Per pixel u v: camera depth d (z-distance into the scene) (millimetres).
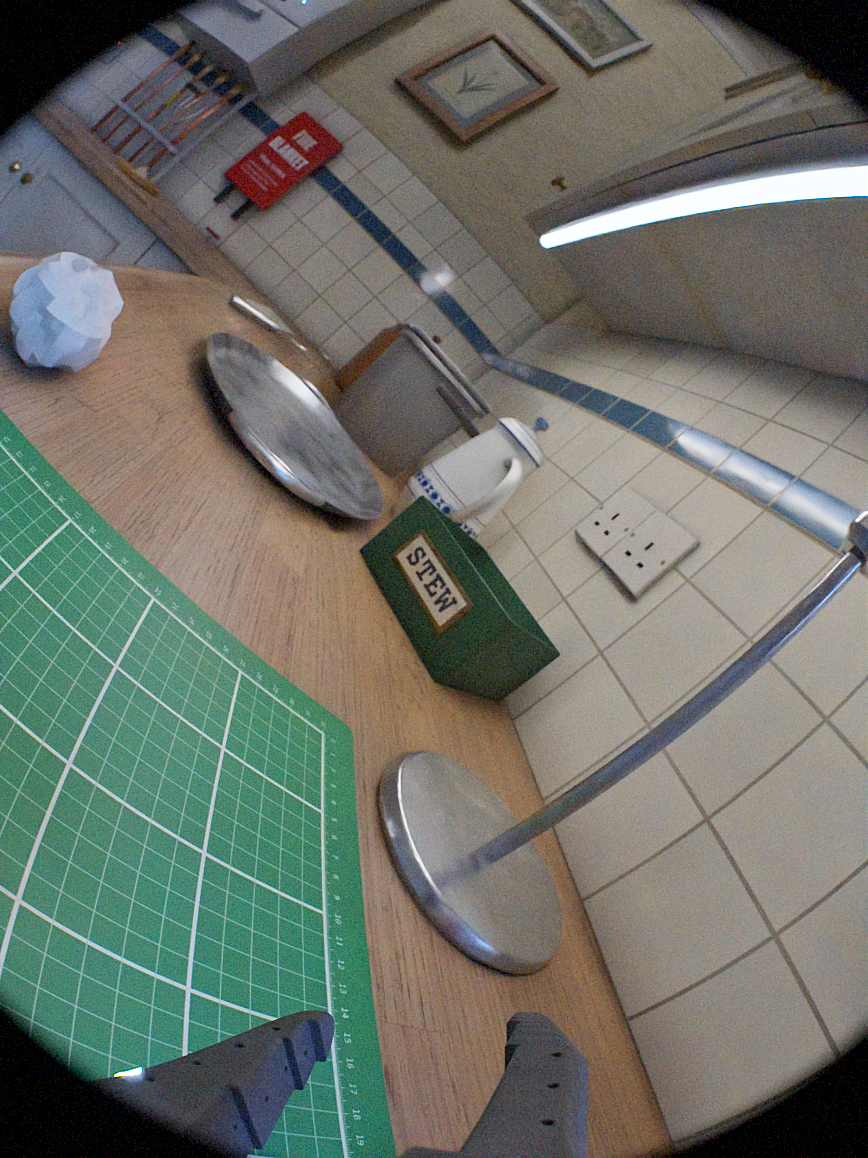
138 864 123
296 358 1031
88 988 80
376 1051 129
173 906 122
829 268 392
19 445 185
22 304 196
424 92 1132
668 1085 199
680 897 304
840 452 453
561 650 567
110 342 338
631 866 348
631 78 1172
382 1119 103
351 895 187
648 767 400
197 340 537
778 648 244
